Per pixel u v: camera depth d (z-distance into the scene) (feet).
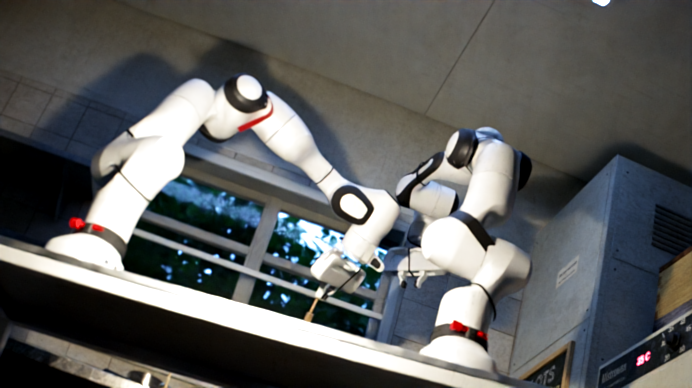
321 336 4.919
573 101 10.339
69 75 8.995
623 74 9.757
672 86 9.798
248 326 4.805
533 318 10.072
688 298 7.906
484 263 5.968
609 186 9.210
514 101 10.509
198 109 6.009
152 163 5.381
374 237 7.064
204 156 9.382
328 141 10.280
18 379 6.695
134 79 9.372
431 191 7.776
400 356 5.009
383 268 7.200
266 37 9.976
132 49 9.481
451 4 9.131
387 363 4.969
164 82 9.541
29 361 6.109
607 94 10.121
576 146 11.140
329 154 10.225
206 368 5.761
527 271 6.110
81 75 9.068
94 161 5.581
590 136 10.905
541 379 9.083
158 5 9.586
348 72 10.422
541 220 11.278
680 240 9.262
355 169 10.315
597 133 10.827
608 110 10.386
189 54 9.814
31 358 6.047
